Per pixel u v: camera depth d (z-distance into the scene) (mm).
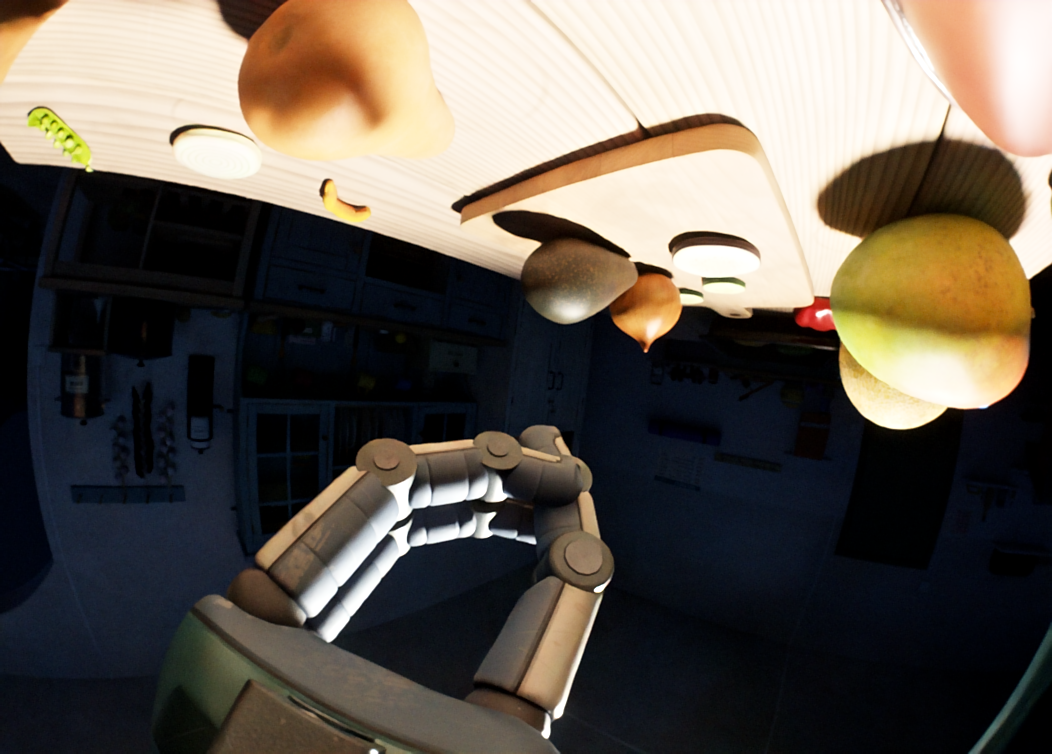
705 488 2794
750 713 1497
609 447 3383
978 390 100
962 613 1155
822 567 2093
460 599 2792
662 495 3028
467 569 2918
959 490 1419
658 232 250
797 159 142
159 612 1077
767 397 2522
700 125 142
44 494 629
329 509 66
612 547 3289
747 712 1513
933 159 88
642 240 272
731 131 133
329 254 1405
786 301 348
